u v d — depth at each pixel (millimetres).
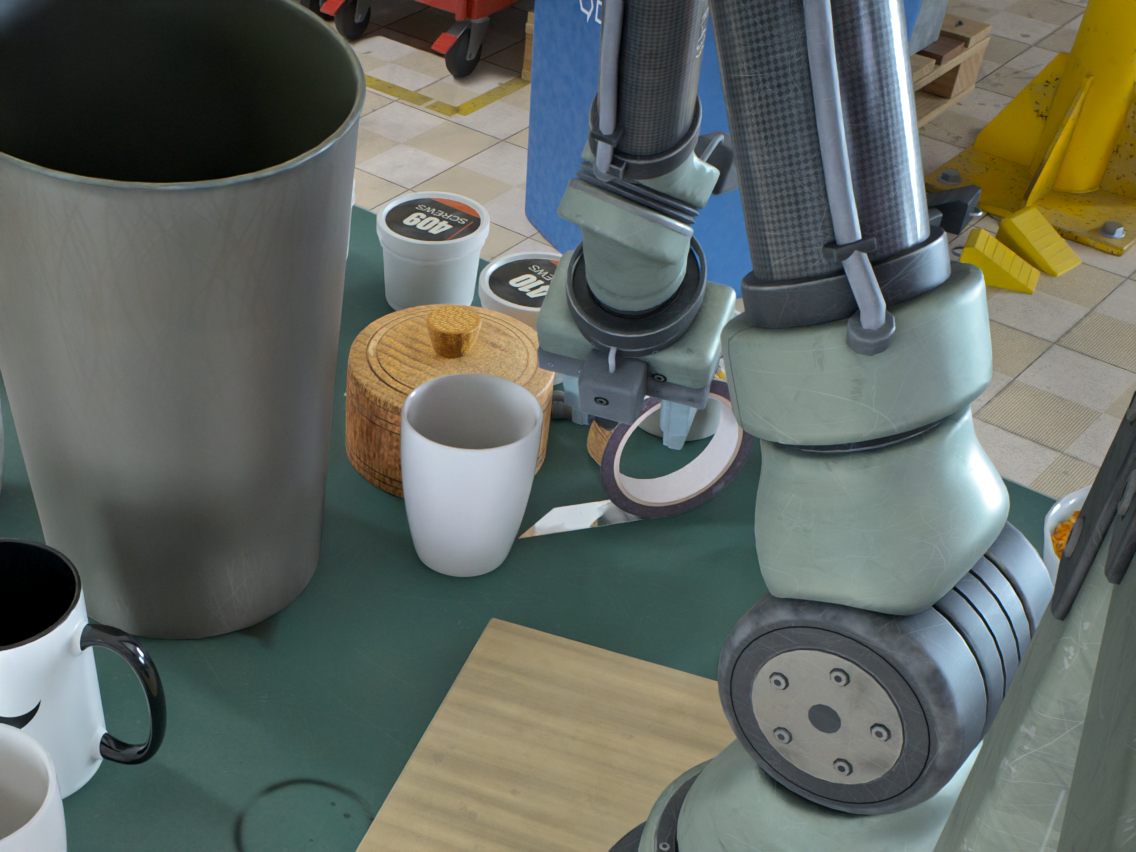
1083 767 163
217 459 745
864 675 465
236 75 798
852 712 477
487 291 1003
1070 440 2352
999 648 471
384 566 906
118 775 789
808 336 421
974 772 267
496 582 894
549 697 803
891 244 416
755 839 528
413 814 746
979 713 466
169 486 756
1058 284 2684
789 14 392
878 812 497
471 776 763
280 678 839
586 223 659
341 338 1087
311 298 700
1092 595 209
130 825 765
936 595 453
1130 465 200
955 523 444
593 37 2431
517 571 901
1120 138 2822
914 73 2983
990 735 262
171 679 840
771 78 403
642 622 867
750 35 401
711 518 934
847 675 469
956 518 444
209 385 703
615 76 568
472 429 893
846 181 403
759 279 441
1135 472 184
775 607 478
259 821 766
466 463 820
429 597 886
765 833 523
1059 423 2385
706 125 2360
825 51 388
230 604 842
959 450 443
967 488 446
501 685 810
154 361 689
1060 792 234
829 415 428
